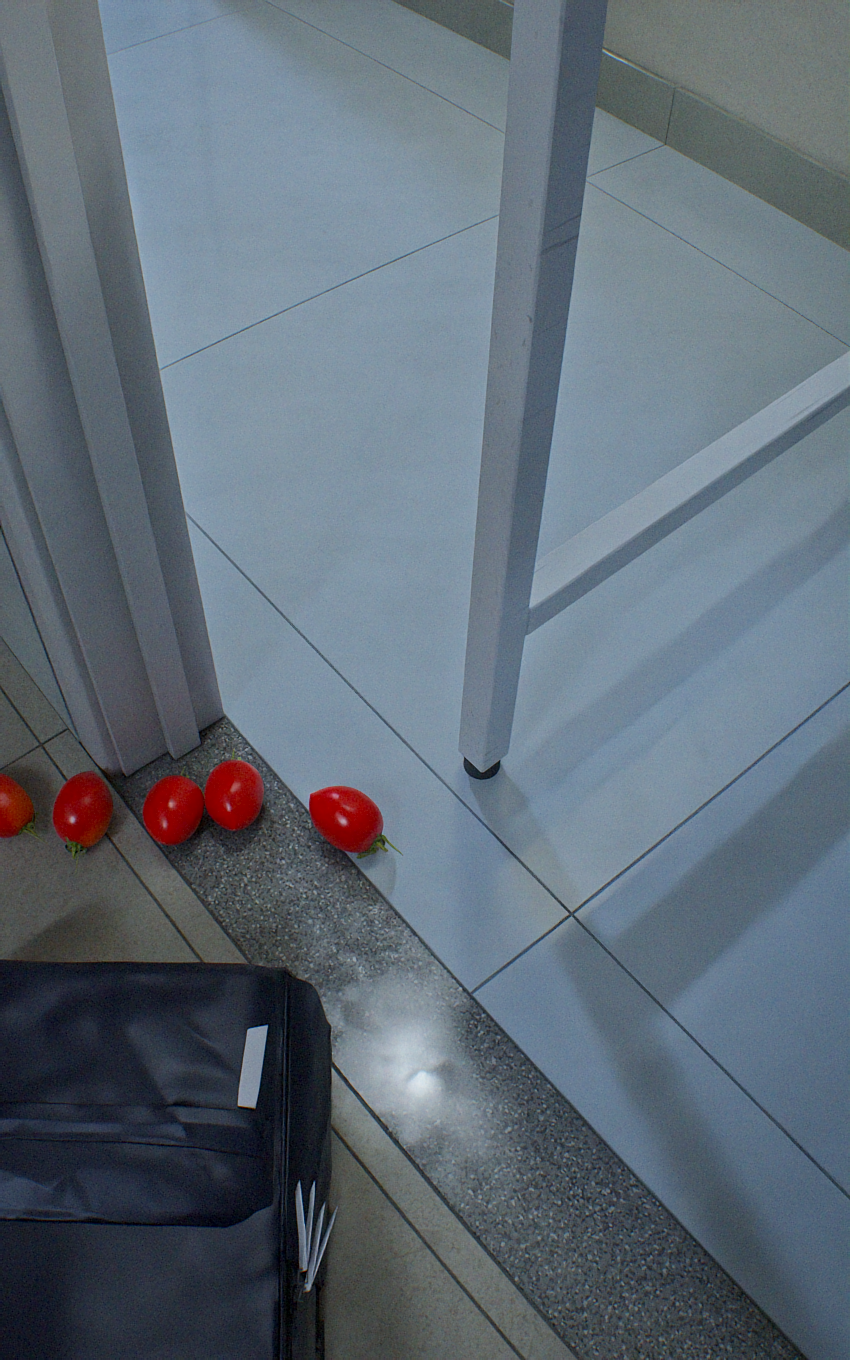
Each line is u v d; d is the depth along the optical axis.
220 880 0.989
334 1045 0.905
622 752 1.071
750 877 0.996
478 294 1.478
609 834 1.020
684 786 1.050
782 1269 0.802
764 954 0.953
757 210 1.620
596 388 1.371
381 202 1.606
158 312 1.450
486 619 0.878
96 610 0.880
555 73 0.536
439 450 1.303
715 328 1.448
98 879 0.986
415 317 1.447
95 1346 0.620
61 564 0.825
